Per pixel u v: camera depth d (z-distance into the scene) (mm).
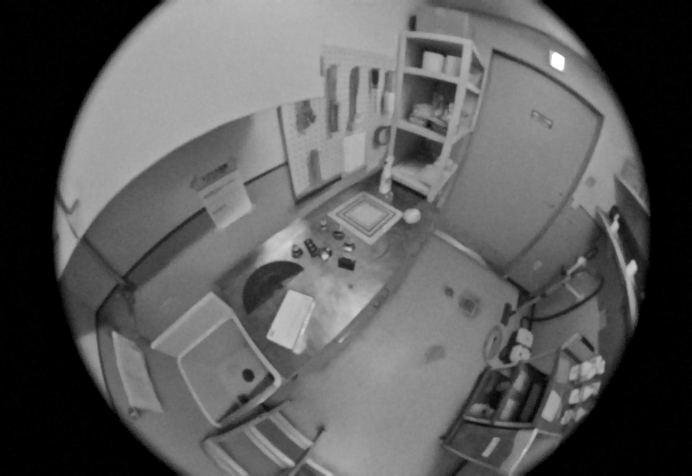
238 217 575
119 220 210
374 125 832
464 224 1783
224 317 669
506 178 1199
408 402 912
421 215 938
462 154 1292
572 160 616
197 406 336
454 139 831
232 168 468
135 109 65
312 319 595
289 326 531
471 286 1562
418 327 1329
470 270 1688
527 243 1290
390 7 391
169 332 423
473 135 1157
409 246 824
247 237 653
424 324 1344
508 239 1451
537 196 1032
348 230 880
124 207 216
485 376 851
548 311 970
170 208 353
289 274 685
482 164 1309
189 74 97
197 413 297
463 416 661
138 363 191
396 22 481
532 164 947
